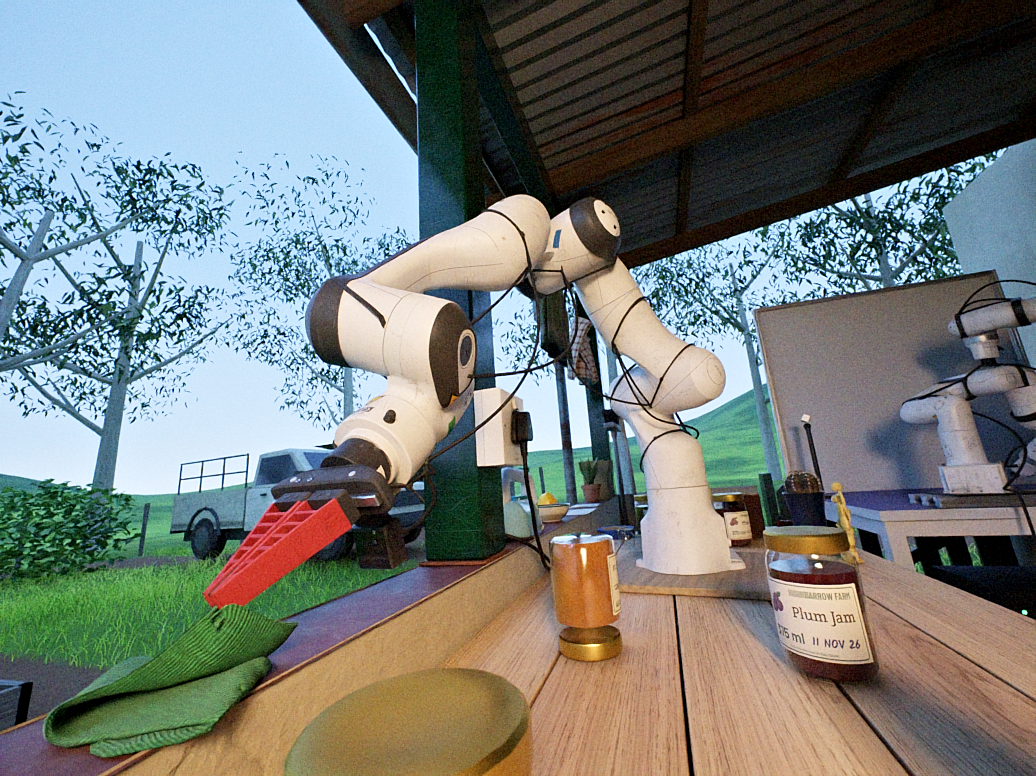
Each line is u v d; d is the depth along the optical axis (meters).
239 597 0.283
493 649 0.482
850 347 2.049
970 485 1.188
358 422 0.404
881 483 1.911
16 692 2.057
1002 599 1.353
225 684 0.251
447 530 0.652
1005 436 1.822
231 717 0.252
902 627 0.463
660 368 0.758
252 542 0.323
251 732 0.262
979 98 2.079
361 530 0.404
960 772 0.254
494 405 0.658
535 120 1.716
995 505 1.158
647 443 0.792
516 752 0.112
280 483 0.384
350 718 0.129
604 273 0.764
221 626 0.275
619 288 0.771
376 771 0.103
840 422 2.001
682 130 1.752
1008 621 0.466
